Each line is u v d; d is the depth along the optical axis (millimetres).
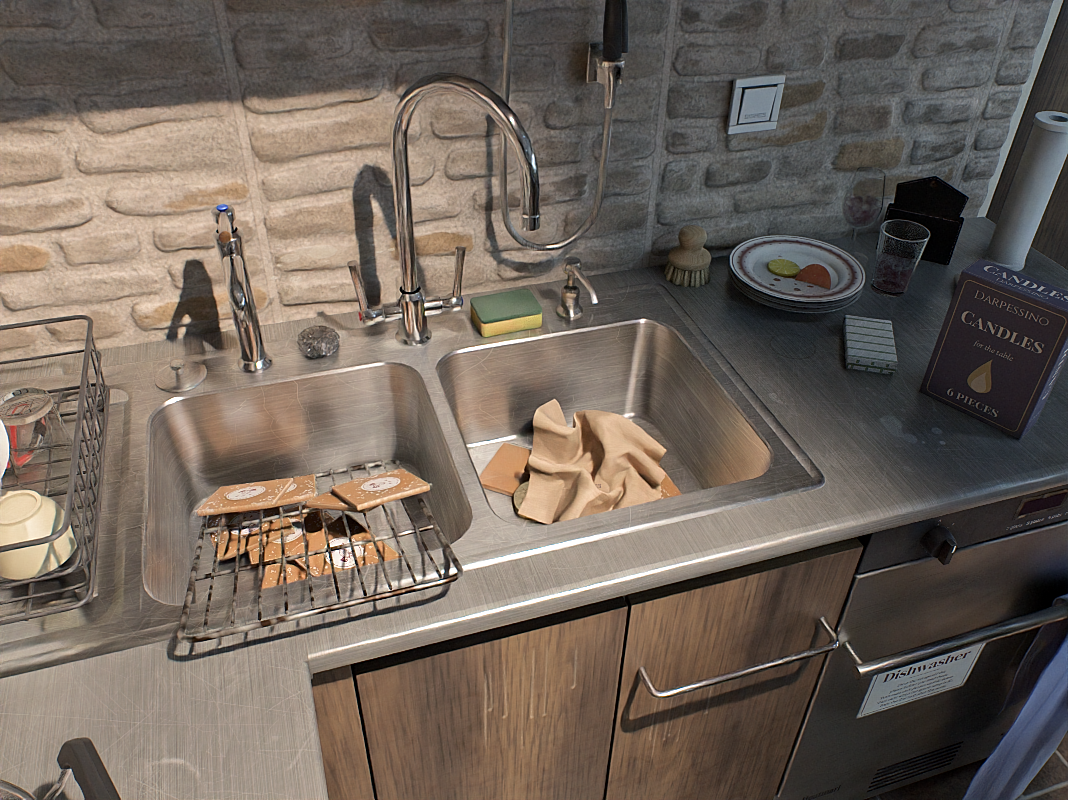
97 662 856
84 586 906
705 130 1368
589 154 1335
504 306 1311
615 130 1325
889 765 1550
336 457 1309
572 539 988
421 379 1223
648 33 1251
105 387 1144
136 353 1259
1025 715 1432
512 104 1248
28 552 892
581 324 1336
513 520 1251
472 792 1146
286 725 807
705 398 1264
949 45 1414
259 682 842
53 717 809
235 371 1226
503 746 1104
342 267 1319
